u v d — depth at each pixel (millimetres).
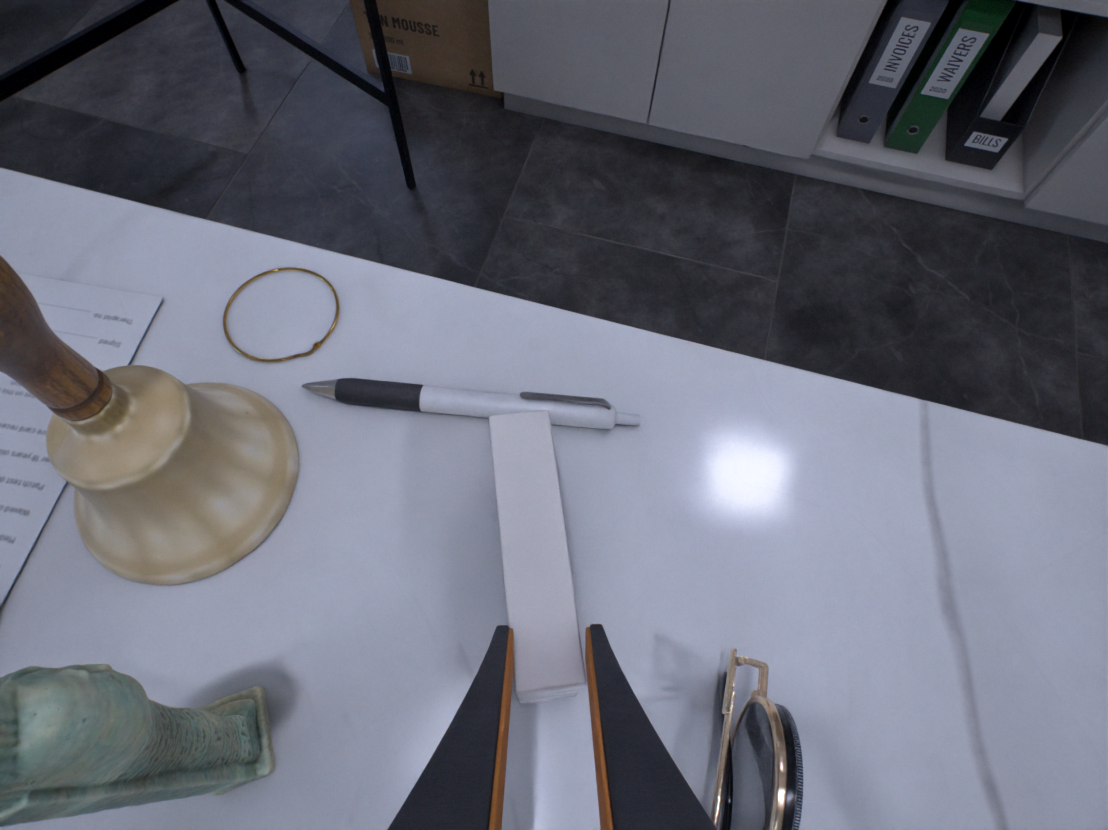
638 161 1577
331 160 1548
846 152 1446
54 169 1510
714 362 301
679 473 277
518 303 311
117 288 308
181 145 1553
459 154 1569
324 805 222
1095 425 1309
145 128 1574
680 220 1503
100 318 299
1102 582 263
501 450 220
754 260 1460
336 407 285
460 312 308
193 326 301
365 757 229
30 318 170
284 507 263
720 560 262
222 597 250
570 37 1357
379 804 223
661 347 303
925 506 274
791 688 242
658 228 1491
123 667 239
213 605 249
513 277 1420
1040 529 271
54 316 298
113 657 240
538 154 1577
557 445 281
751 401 293
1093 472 283
